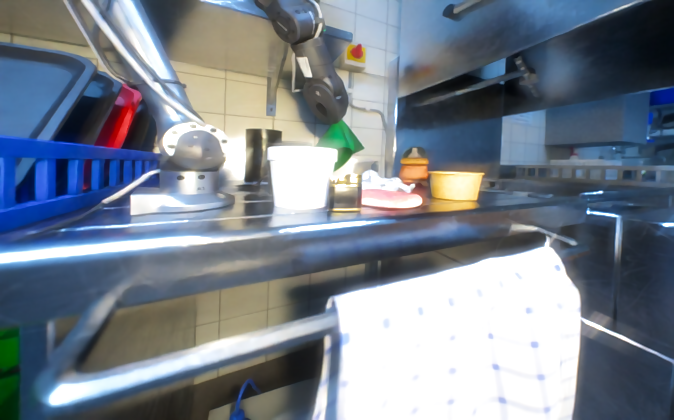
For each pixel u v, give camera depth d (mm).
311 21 380
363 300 145
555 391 173
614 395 360
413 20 814
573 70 912
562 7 433
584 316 394
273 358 821
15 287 118
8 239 162
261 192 435
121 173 406
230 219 231
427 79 745
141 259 139
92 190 291
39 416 144
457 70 642
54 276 123
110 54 612
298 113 826
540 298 186
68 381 92
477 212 267
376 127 964
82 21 225
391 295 153
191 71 688
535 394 171
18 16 461
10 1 417
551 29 448
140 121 489
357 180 281
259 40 533
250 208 287
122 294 135
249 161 618
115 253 133
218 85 719
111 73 241
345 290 931
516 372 176
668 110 2029
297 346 856
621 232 359
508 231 291
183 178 273
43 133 249
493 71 1263
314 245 184
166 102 266
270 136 622
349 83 884
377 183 516
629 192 524
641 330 338
